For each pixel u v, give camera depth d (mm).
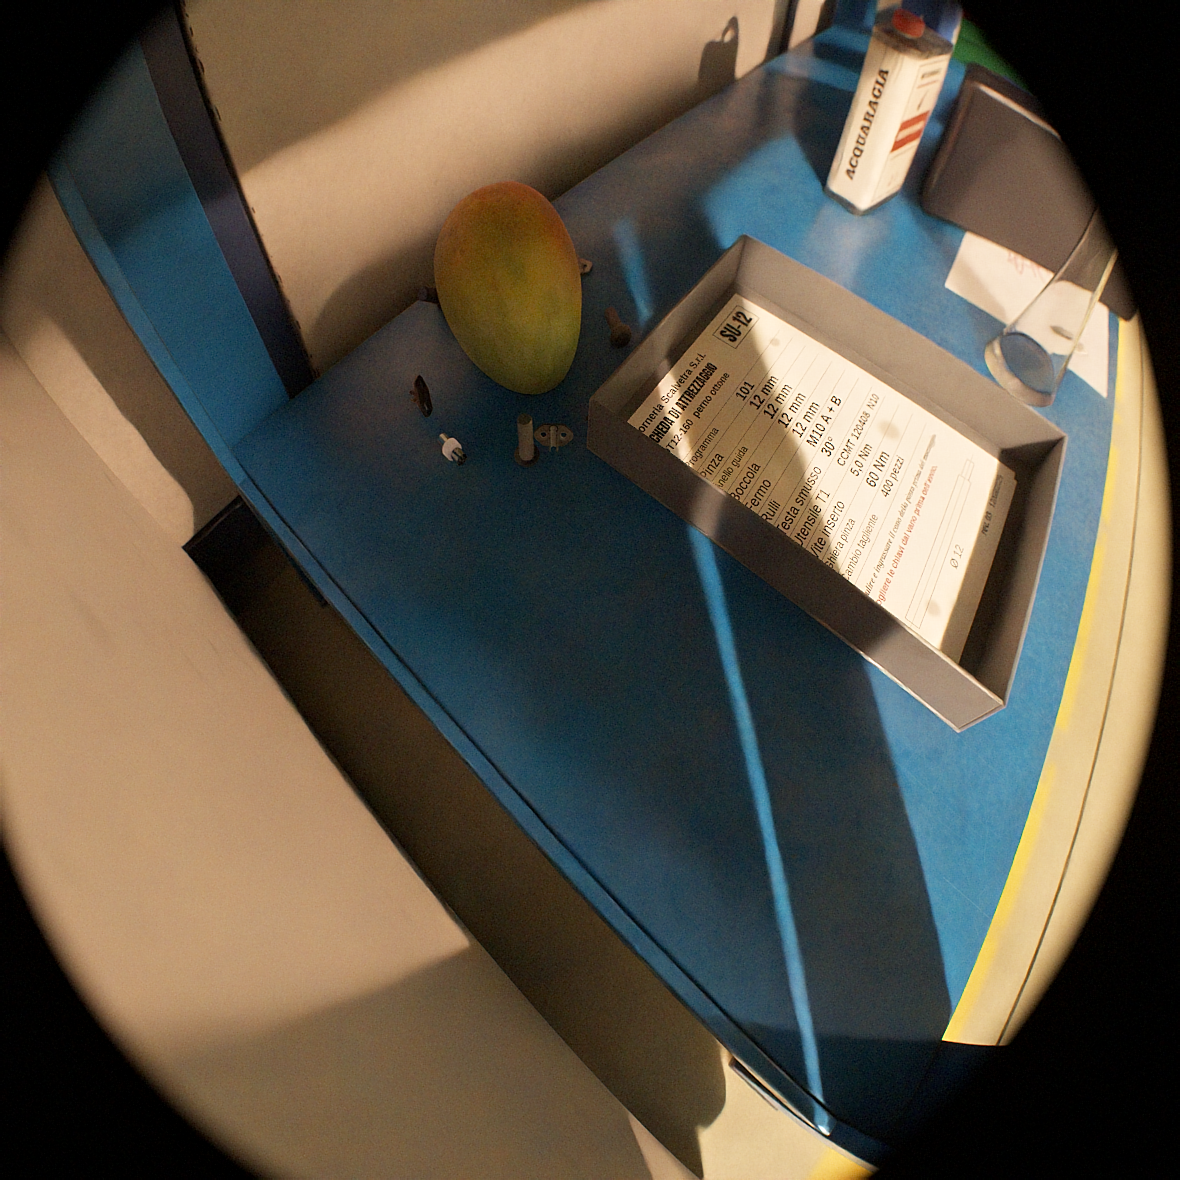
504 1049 229
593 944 459
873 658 358
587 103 615
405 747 534
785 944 289
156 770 136
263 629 589
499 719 347
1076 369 505
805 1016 272
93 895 78
